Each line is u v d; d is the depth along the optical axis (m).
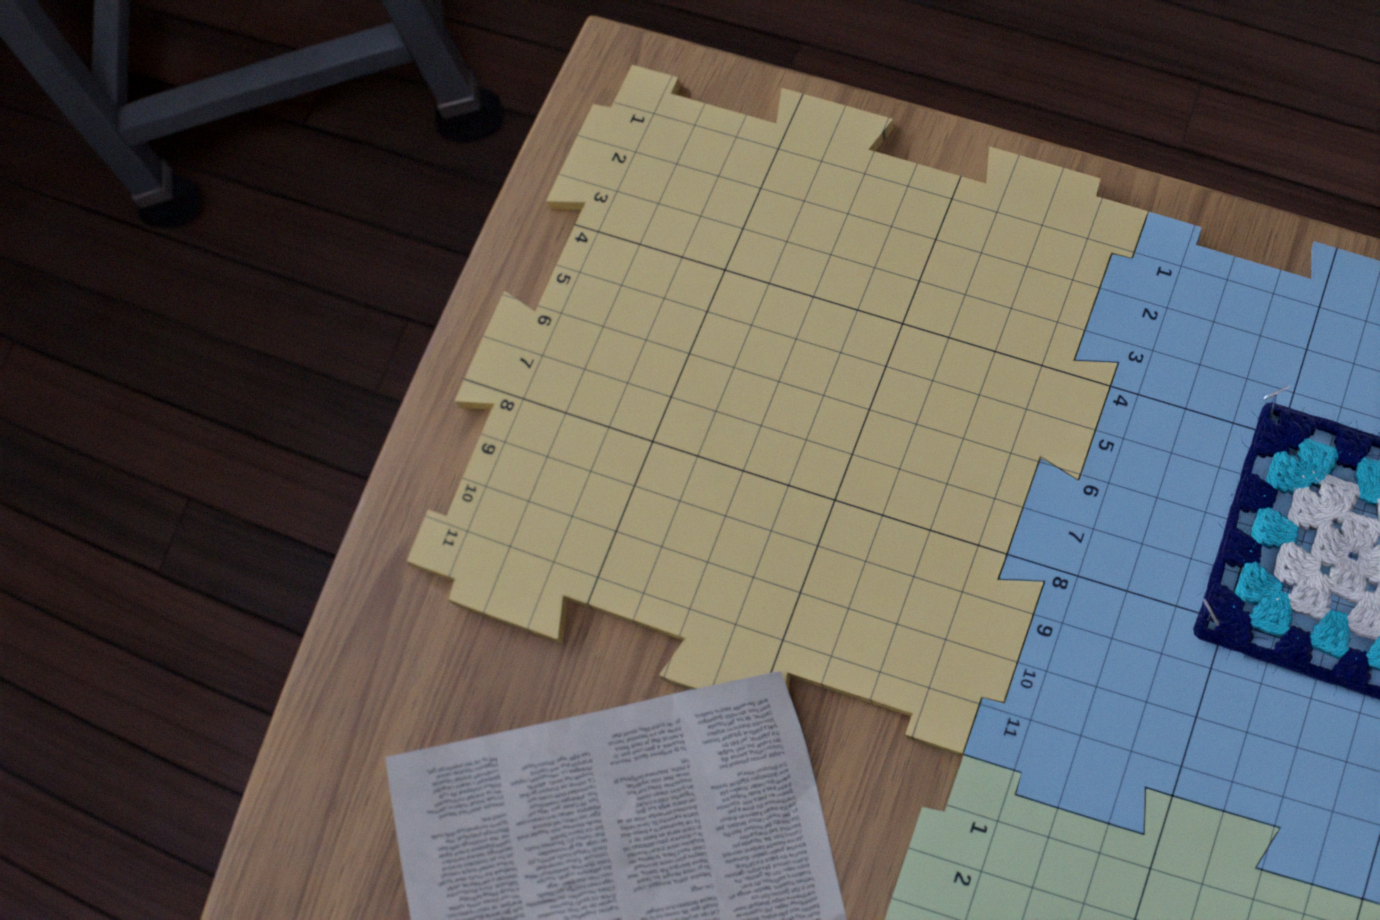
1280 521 0.933
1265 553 0.934
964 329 0.965
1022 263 0.981
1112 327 0.972
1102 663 0.907
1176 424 0.955
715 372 0.945
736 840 0.869
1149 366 0.965
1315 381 0.970
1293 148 1.897
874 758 0.890
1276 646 0.910
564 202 0.974
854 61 1.894
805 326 0.958
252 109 1.821
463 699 0.881
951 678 0.898
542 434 0.924
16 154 1.779
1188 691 0.905
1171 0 1.950
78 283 1.732
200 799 1.559
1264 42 1.941
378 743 0.868
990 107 1.886
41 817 1.531
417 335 1.746
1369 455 0.958
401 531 0.909
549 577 0.898
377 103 1.835
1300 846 0.882
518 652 0.892
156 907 1.516
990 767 0.884
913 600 0.910
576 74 1.013
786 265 0.969
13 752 1.550
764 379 0.945
